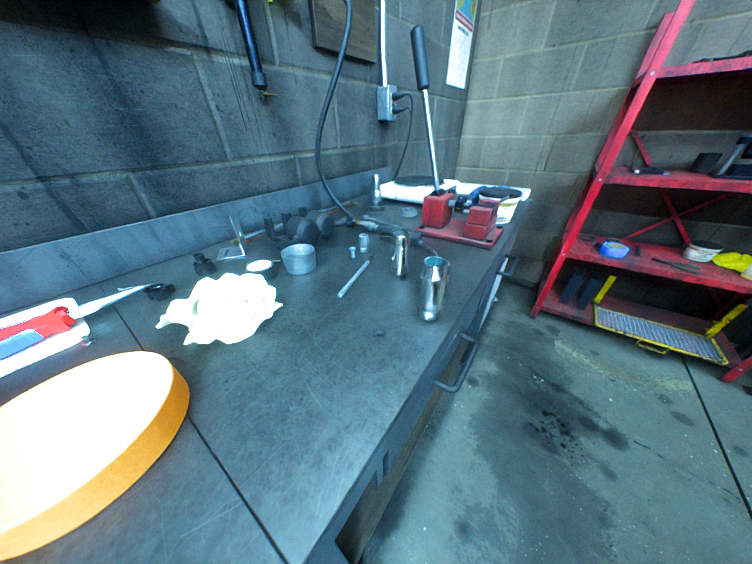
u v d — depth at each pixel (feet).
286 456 0.658
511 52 4.497
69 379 0.748
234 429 0.722
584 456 3.104
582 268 5.464
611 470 2.972
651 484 2.848
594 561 2.362
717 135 3.630
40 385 0.733
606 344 4.657
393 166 3.796
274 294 1.176
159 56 1.446
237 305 1.007
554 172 4.954
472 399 3.792
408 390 0.813
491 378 4.099
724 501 2.707
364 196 3.235
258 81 1.748
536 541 2.484
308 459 0.650
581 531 2.536
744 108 3.404
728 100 3.449
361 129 2.980
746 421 3.411
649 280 4.874
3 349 0.956
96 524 0.554
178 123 1.609
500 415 3.571
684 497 2.744
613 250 4.079
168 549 0.516
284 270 1.550
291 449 0.672
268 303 1.192
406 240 1.310
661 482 2.862
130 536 0.535
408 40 3.155
